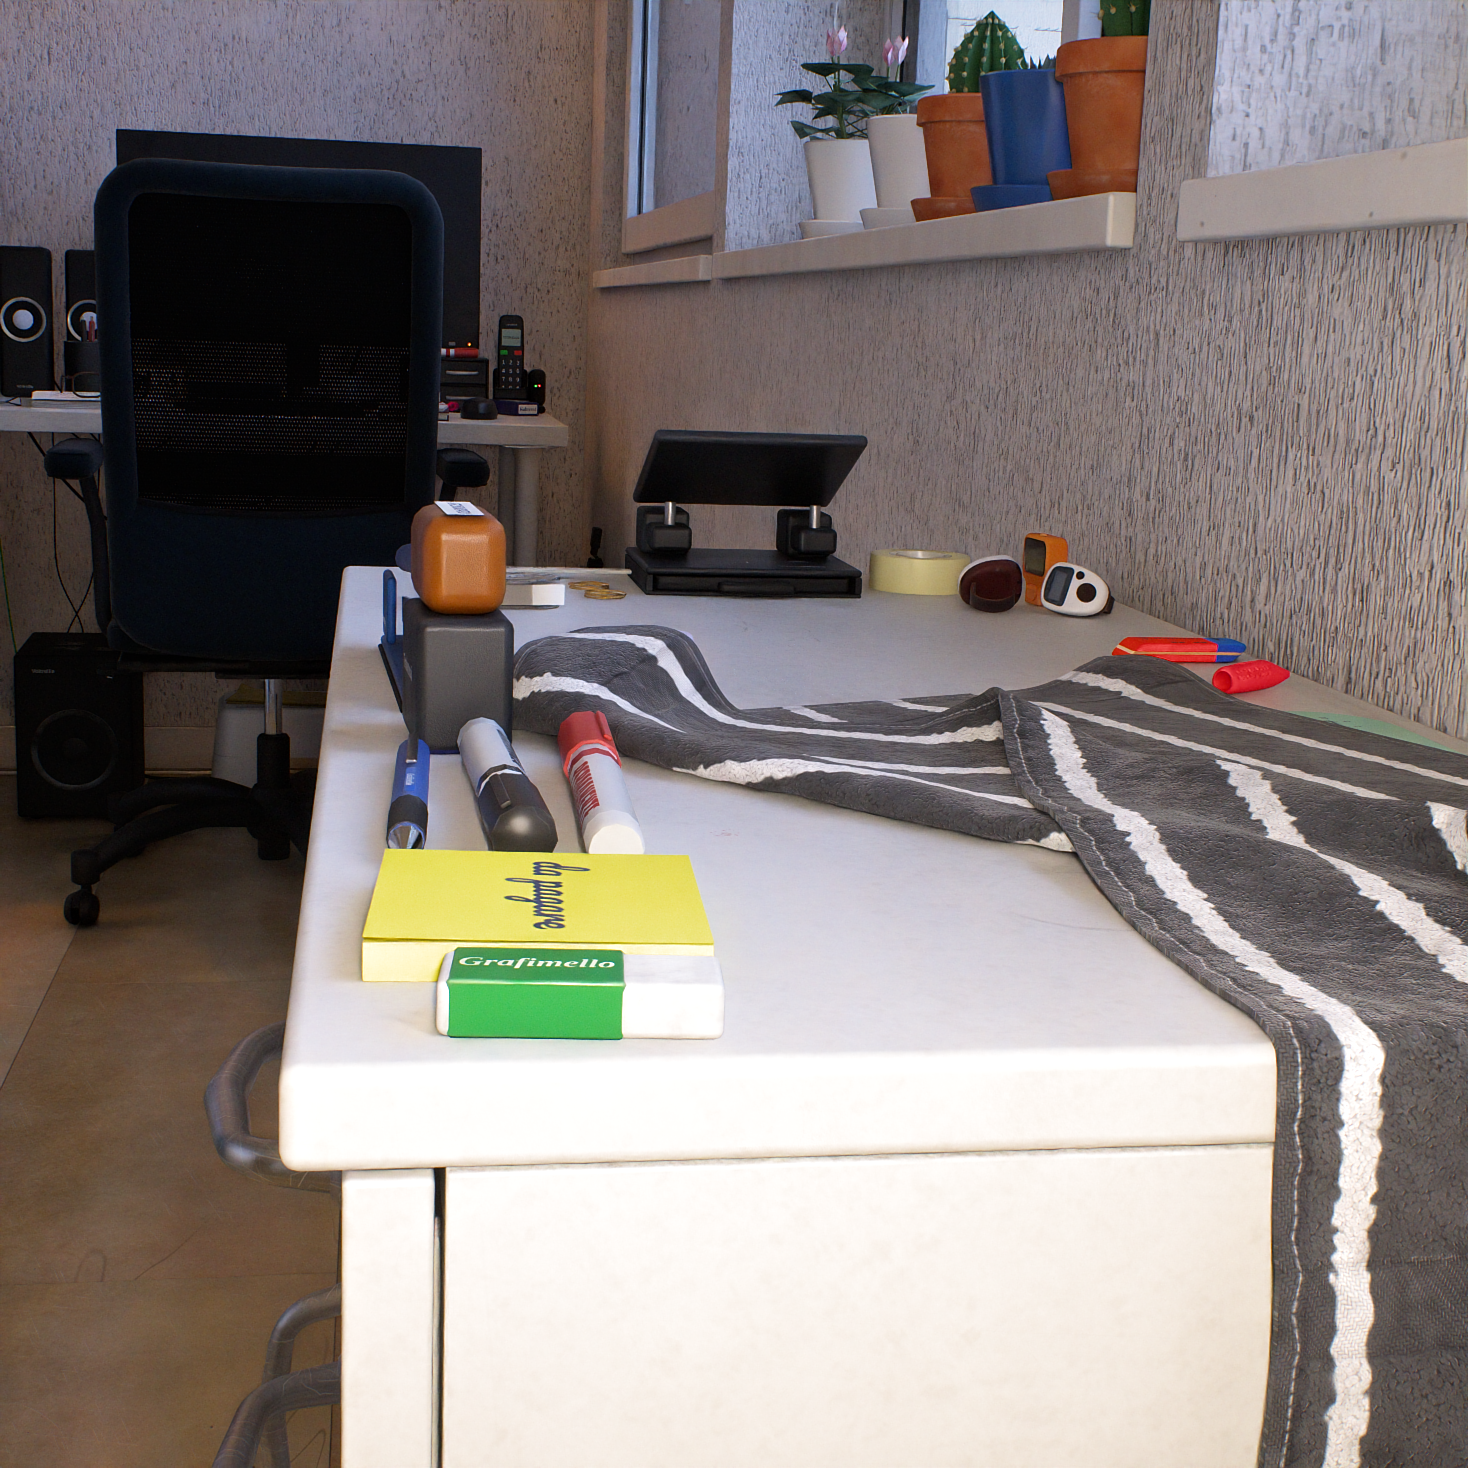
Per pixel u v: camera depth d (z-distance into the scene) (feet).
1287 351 3.150
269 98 13.031
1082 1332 1.435
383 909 1.544
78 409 11.069
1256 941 1.637
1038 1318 1.427
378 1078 1.318
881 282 5.684
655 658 2.408
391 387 9.843
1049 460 4.260
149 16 12.823
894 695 2.710
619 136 12.651
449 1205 1.341
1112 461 3.896
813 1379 1.408
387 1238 1.344
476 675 2.225
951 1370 1.424
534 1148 1.342
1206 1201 1.430
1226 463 3.374
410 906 1.555
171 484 9.793
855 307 5.992
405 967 1.481
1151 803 1.976
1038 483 4.330
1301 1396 1.417
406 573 3.755
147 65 12.879
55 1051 8.524
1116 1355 1.443
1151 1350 1.446
